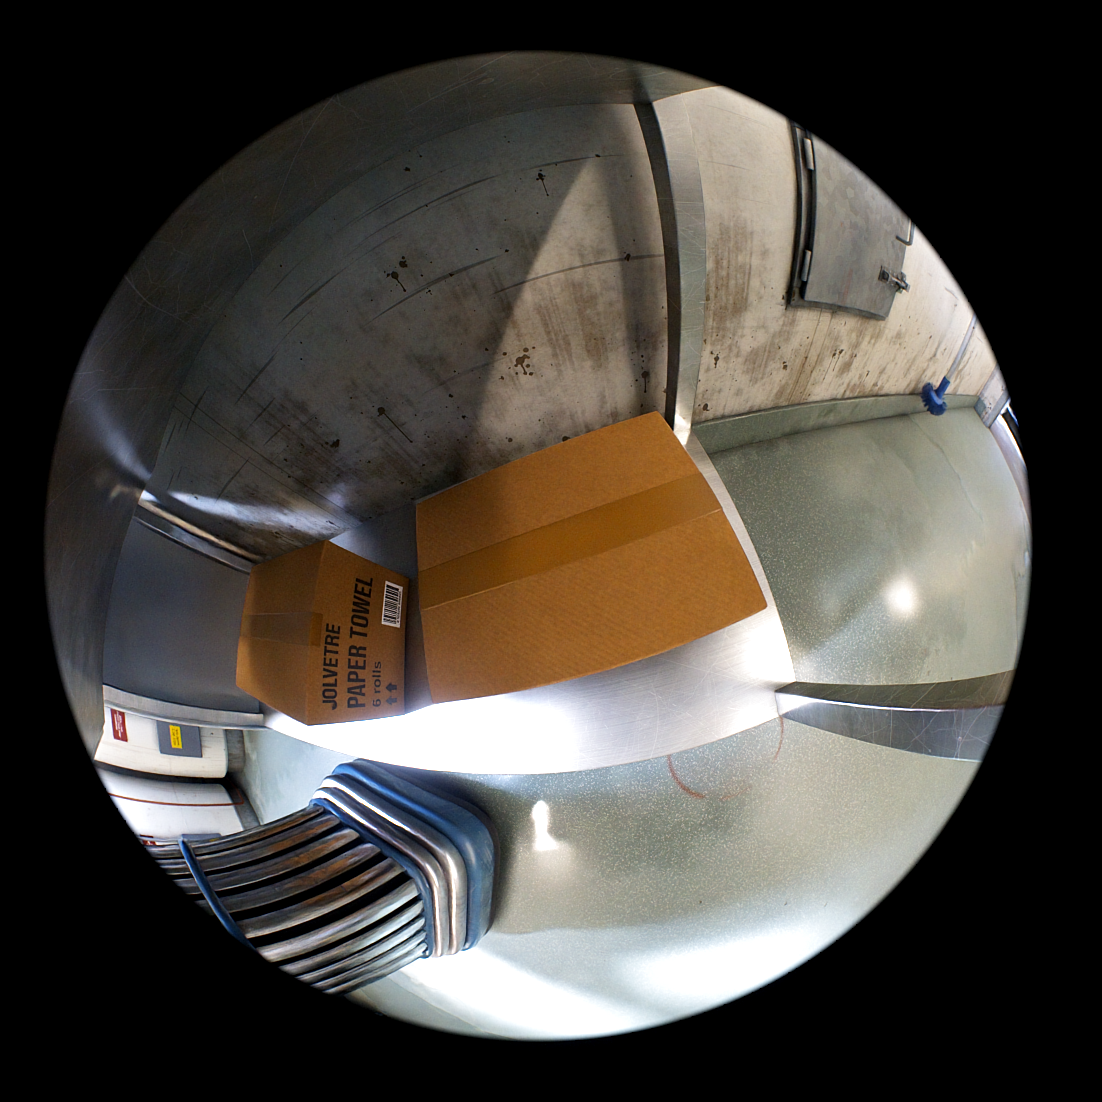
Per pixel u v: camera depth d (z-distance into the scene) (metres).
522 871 0.380
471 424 0.487
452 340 0.333
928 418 0.340
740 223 0.156
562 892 0.332
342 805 0.346
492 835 0.395
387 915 0.154
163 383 0.085
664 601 0.215
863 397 0.409
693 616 0.203
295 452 0.424
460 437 0.511
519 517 0.286
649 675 0.338
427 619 0.274
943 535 0.264
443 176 0.121
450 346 0.342
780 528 0.515
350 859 0.220
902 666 0.263
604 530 0.253
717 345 0.367
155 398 0.084
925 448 0.345
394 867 0.245
